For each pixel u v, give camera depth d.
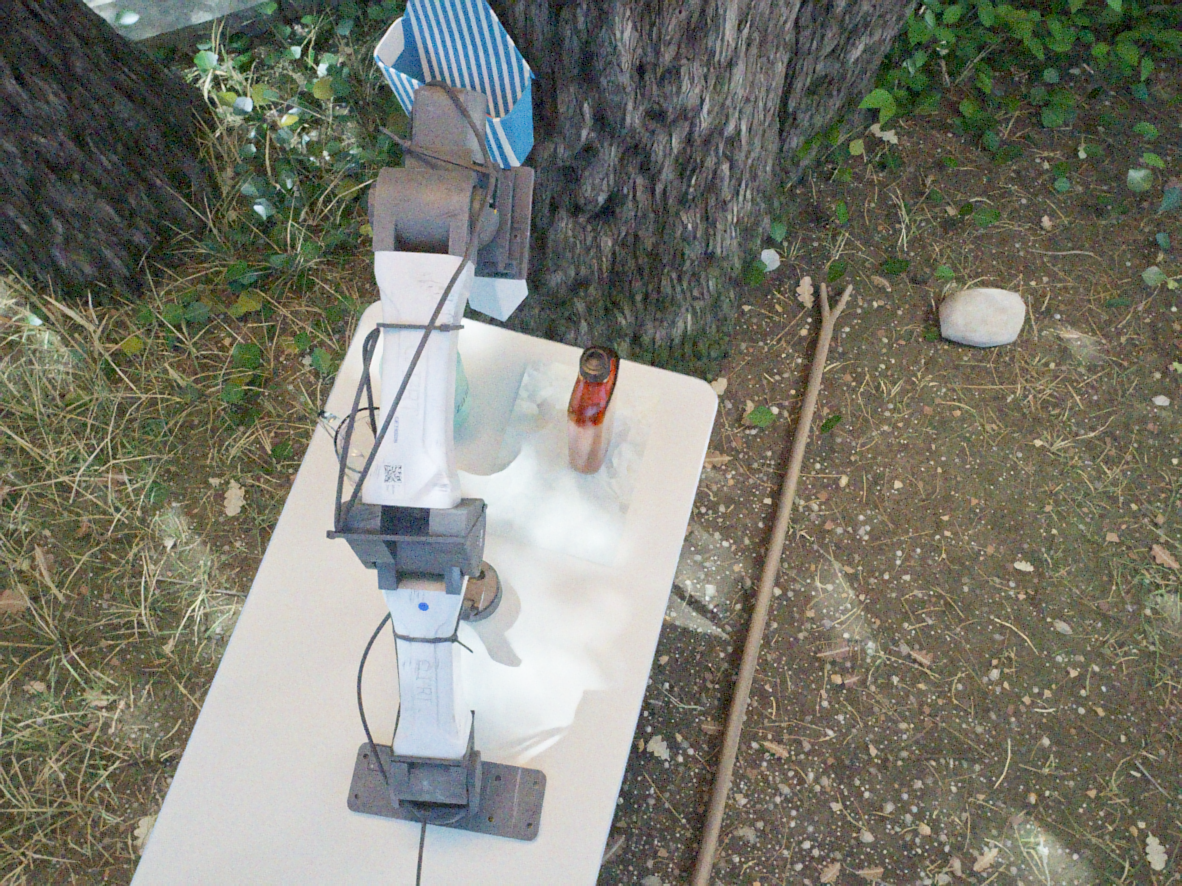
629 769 1.663
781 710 1.689
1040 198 2.052
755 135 1.547
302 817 0.996
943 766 1.661
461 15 1.085
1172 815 1.630
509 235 0.860
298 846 0.987
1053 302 1.955
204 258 1.966
